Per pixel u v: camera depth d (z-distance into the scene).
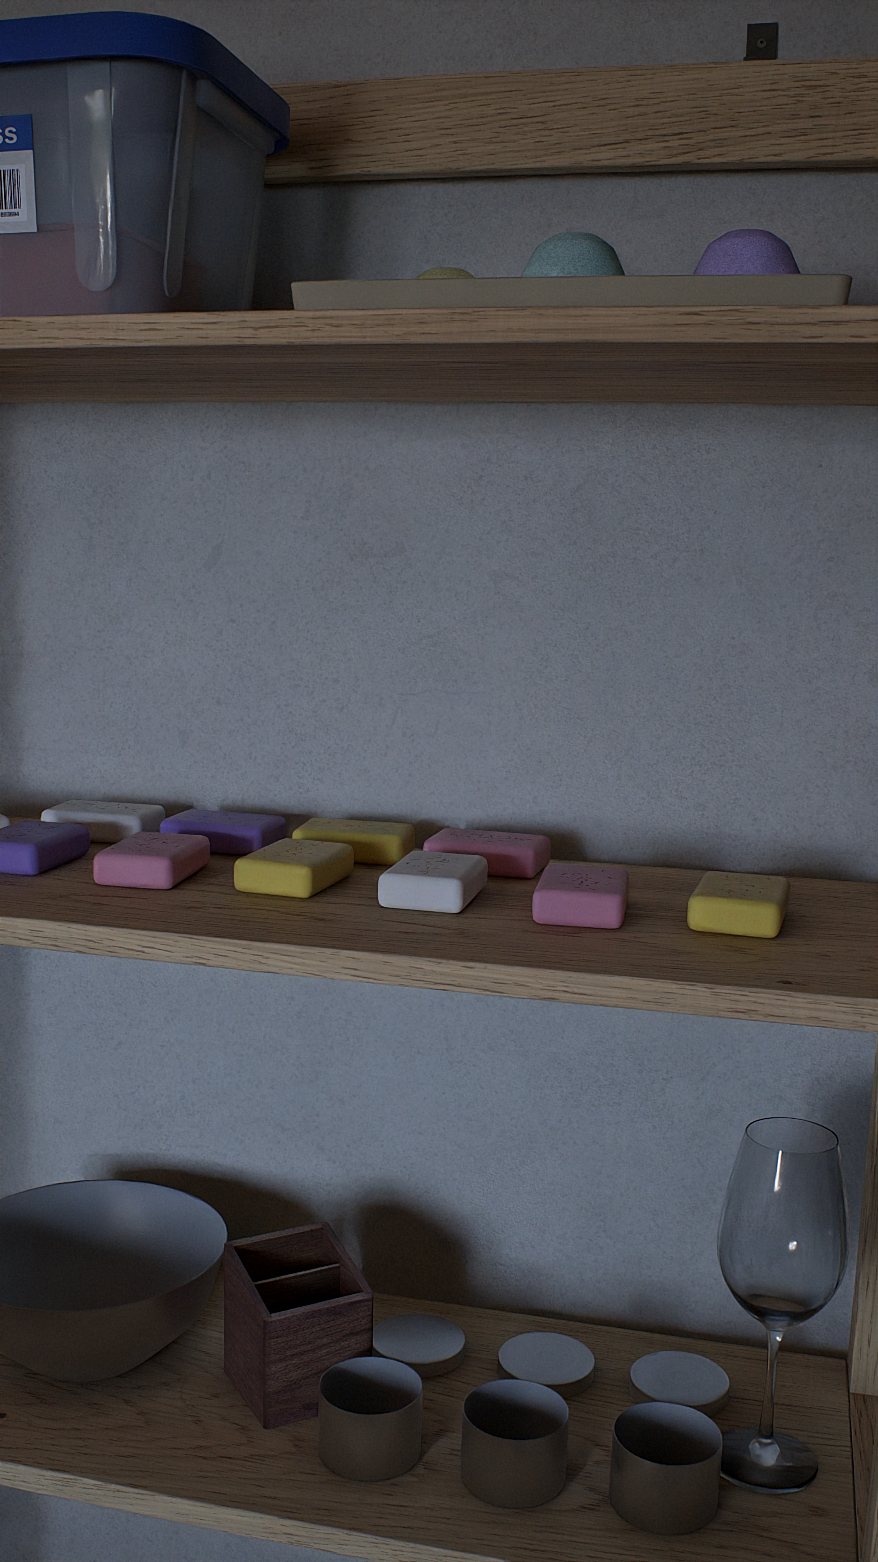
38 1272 1.077
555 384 0.885
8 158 0.816
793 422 0.972
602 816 1.044
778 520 0.984
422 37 0.993
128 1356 0.952
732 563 0.996
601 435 1.004
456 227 1.007
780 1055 1.039
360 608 1.065
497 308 0.714
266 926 0.829
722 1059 1.050
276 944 0.794
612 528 1.012
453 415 1.027
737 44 0.944
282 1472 0.894
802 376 0.807
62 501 1.109
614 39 0.962
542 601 1.032
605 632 1.024
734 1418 0.963
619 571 1.015
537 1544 0.833
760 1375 1.016
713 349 0.715
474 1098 1.100
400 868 0.889
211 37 0.803
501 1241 1.113
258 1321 0.935
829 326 0.678
